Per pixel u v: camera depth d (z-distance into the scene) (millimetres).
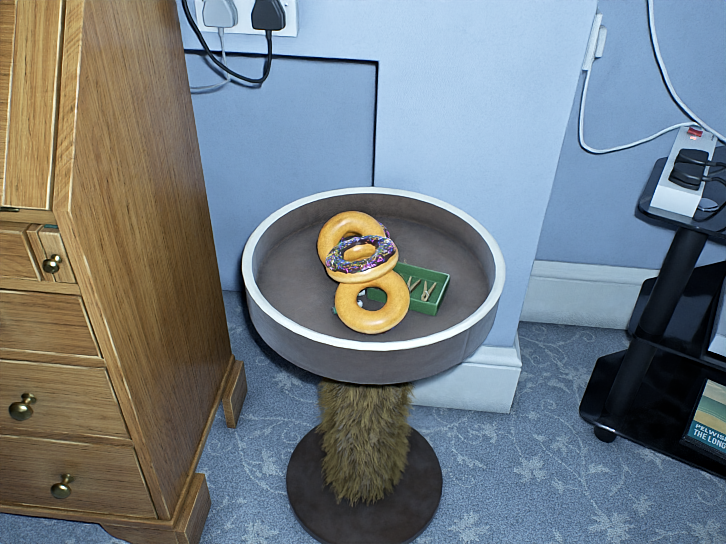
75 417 903
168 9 882
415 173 1078
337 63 1294
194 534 1128
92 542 1157
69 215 671
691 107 1279
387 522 1179
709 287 1266
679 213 978
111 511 1065
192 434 1145
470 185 1082
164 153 910
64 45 664
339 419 1060
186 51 1310
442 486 1247
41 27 661
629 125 1316
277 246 1001
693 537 1195
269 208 1540
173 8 899
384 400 1019
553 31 908
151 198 877
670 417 1306
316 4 917
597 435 1367
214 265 1194
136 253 842
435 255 993
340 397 1048
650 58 1226
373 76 1304
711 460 1226
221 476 1272
